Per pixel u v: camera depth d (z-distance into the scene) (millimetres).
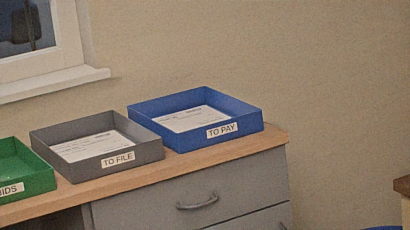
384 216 3511
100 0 2850
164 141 2689
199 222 2640
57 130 2810
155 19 2941
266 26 3119
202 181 2616
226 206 2667
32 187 2446
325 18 3213
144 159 2571
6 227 2853
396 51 3375
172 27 2972
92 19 2851
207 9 3012
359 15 3272
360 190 3435
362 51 3309
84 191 2452
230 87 3108
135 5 2902
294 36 3174
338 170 3371
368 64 3332
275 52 3155
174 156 2611
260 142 2654
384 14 3318
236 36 3078
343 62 3283
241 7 3064
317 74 3246
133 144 2724
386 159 3458
